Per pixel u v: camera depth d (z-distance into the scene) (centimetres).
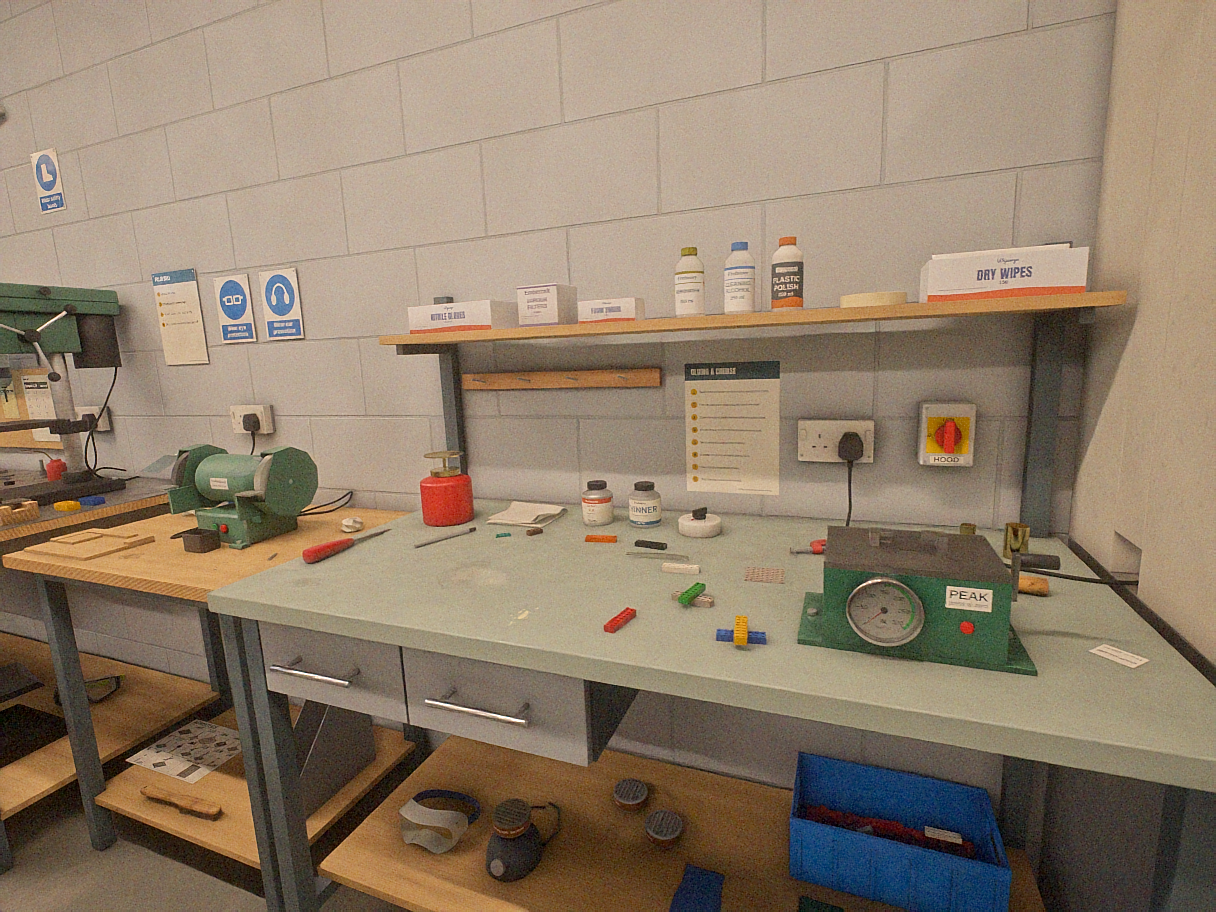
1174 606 76.9
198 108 177.4
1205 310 71.9
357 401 174.0
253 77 167.9
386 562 115.2
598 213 137.7
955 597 69.3
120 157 193.4
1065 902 110.5
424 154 151.9
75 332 190.2
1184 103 77.6
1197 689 64.0
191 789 162.0
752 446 133.6
